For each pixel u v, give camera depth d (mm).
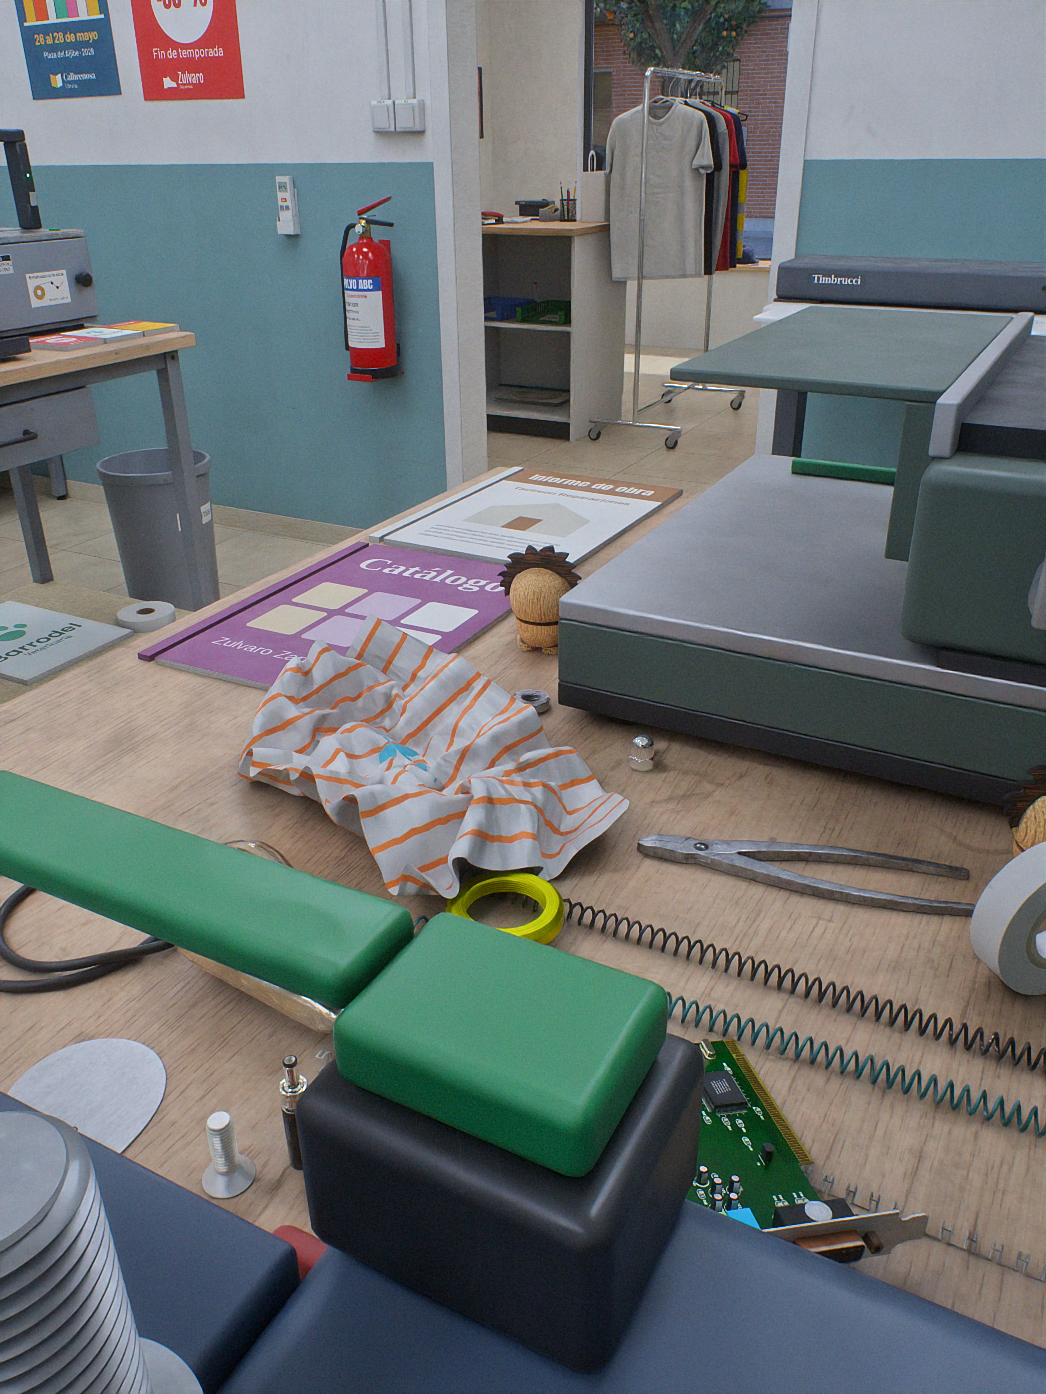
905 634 610
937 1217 398
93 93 3604
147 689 798
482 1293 149
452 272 3243
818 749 662
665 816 639
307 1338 154
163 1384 128
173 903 169
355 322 3280
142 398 4050
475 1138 147
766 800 653
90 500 4399
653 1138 149
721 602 696
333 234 3391
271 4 3182
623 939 540
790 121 2656
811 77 2601
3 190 3964
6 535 4026
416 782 606
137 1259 165
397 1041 146
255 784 676
